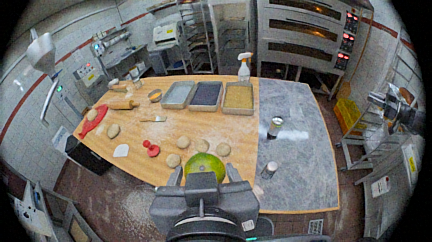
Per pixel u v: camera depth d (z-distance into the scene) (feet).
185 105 2.616
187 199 0.333
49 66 2.431
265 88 2.714
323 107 5.672
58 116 4.696
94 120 2.917
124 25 8.041
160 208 0.325
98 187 4.292
